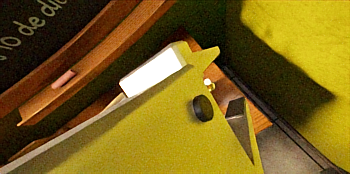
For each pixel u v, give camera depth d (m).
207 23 0.546
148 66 0.053
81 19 0.270
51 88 0.330
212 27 0.591
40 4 0.233
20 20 0.237
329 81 0.392
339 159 0.752
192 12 0.450
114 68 0.446
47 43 0.275
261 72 0.676
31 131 0.491
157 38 0.446
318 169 0.947
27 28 0.248
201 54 0.078
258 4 0.393
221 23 0.609
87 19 0.274
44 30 0.258
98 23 0.279
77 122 0.529
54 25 0.259
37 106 0.332
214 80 0.399
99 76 0.440
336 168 0.865
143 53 0.464
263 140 1.034
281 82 0.590
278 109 0.887
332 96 0.428
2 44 0.251
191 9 0.438
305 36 0.345
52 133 0.560
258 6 0.397
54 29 0.263
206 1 0.452
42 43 0.272
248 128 0.096
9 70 0.285
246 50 0.639
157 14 0.276
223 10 0.544
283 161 0.992
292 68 0.465
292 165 0.978
